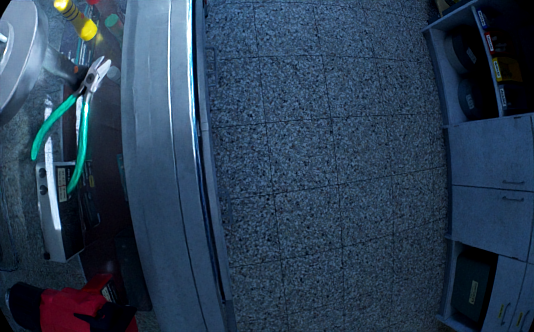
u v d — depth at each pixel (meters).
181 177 0.242
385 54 1.326
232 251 1.184
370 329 1.325
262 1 1.203
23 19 0.162
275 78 1.216
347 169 1.281
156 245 0.237
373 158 1.307
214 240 0.773
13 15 0.157
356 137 1.289
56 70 0.312
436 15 1.300
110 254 0.662
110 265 0.661
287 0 1.226
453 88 1.309
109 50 0.657
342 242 1.279
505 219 0.920
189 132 0.243
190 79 0.246
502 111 0.942
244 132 1.193
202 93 0.704
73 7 0.321
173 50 0.239
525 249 0.770
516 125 0.826
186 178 0.243
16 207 0.955
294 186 1.234
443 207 1.405
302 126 1.240
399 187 1.338
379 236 1.318
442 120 1.401
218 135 1.172
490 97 1.290
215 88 1.168
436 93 1.394
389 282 1.338
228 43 1.176
